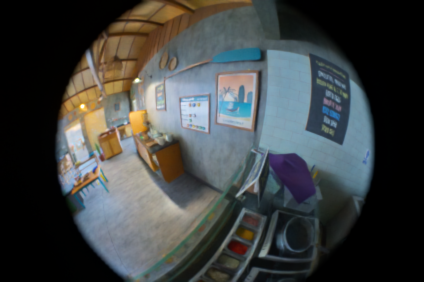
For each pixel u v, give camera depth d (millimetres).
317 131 526
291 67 466
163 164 1613
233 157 1214
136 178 1768
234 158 1211
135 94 2960
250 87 772
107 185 1243
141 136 2048
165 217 1123
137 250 441
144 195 1411
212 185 1725
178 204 1397
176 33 824
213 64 866
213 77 943
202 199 1546
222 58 734
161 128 2126
